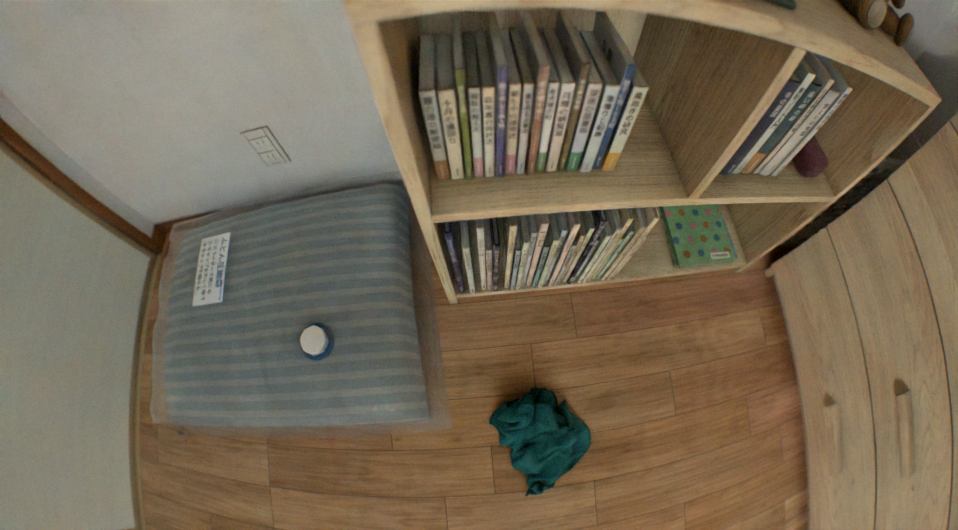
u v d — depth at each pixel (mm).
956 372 210
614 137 412
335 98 612
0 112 260
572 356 762
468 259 595
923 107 219
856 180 400
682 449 665
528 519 632
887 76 196
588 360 757
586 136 412
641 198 457
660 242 791
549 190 465
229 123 608
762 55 252
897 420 329
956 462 160
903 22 184
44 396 399
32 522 225
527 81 337
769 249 677
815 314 602
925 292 299
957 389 201
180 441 687
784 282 713
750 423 669
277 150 705
